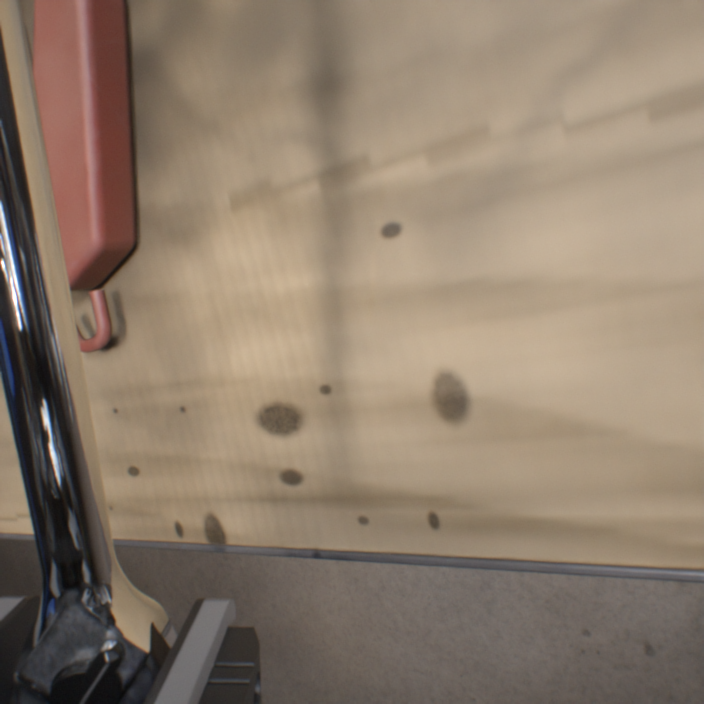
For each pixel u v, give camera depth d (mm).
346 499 214
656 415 157
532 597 1136
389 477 203
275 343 217
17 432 89
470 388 182
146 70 221
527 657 1166
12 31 77
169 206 229
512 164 163
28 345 85
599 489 168
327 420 212
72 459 91
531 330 169
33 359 85
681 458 156
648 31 142
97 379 272
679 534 160
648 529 164
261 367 222
